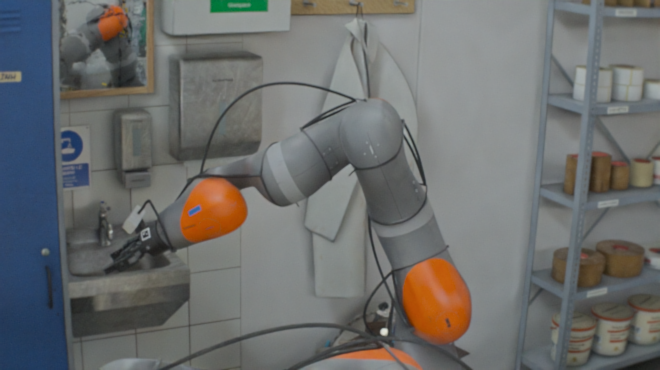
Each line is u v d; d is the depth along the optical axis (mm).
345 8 3270
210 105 3018
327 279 3403
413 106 3356
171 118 3068
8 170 2408
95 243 3062
